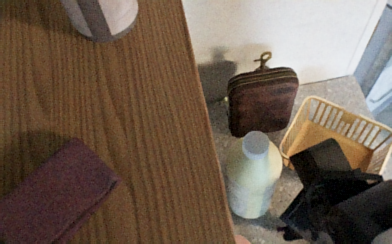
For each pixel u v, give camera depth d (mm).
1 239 315
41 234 299
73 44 402
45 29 415
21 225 303
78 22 375
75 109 366
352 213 385
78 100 370
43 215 305
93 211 309
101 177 317
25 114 368
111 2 356
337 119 811
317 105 830
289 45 733
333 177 438
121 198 322
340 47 768
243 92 652
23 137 357
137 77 377
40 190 315
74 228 303
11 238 299
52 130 357
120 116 358
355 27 721
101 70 384
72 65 390
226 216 309
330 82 853
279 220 727
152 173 330
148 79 375
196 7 607
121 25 384
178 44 391
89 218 317
